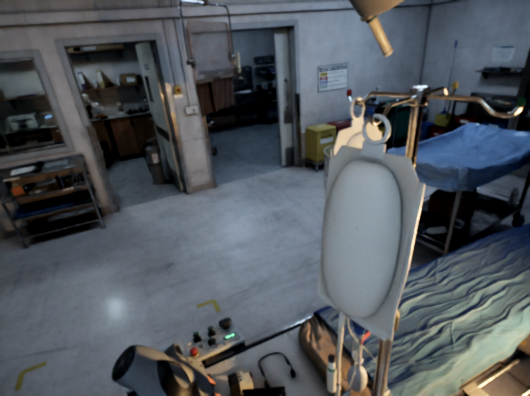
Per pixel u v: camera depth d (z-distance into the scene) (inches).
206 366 51.05
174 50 158.32
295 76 190.96
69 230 161.50
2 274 131.63
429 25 216.35
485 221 118.66
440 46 213.17
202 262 127.51
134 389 24.41
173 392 23.92
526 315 49.46
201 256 131.31
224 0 159.17
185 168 183.28
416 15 210.37
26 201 156.36
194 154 182.90
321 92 202.36
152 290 114.78
